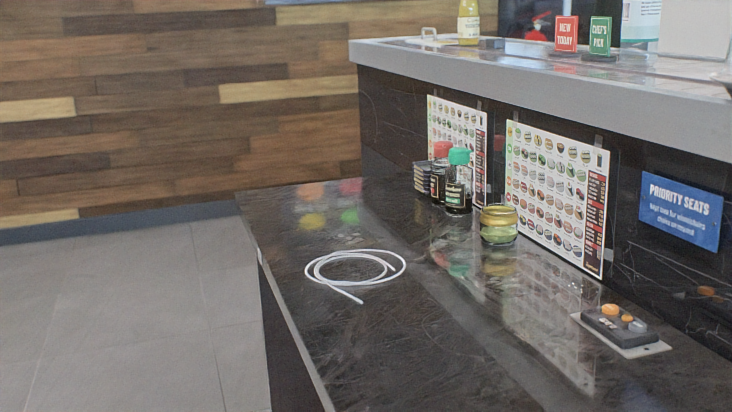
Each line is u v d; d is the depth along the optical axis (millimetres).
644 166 1001
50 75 3483
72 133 3586
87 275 3181
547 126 1240
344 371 893
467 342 952
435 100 1701
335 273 1211
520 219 1361
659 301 1007
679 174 934
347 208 1581
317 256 1295
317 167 4045
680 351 904
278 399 1935
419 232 1401
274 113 3876
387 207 1575
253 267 3190
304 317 1049
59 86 3504
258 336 2529
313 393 1964
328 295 1123
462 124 1567
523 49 1680
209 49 3674
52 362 2410
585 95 1084
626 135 1031
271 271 1234
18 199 3599
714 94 913
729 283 874
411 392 839
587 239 1147
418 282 1158
